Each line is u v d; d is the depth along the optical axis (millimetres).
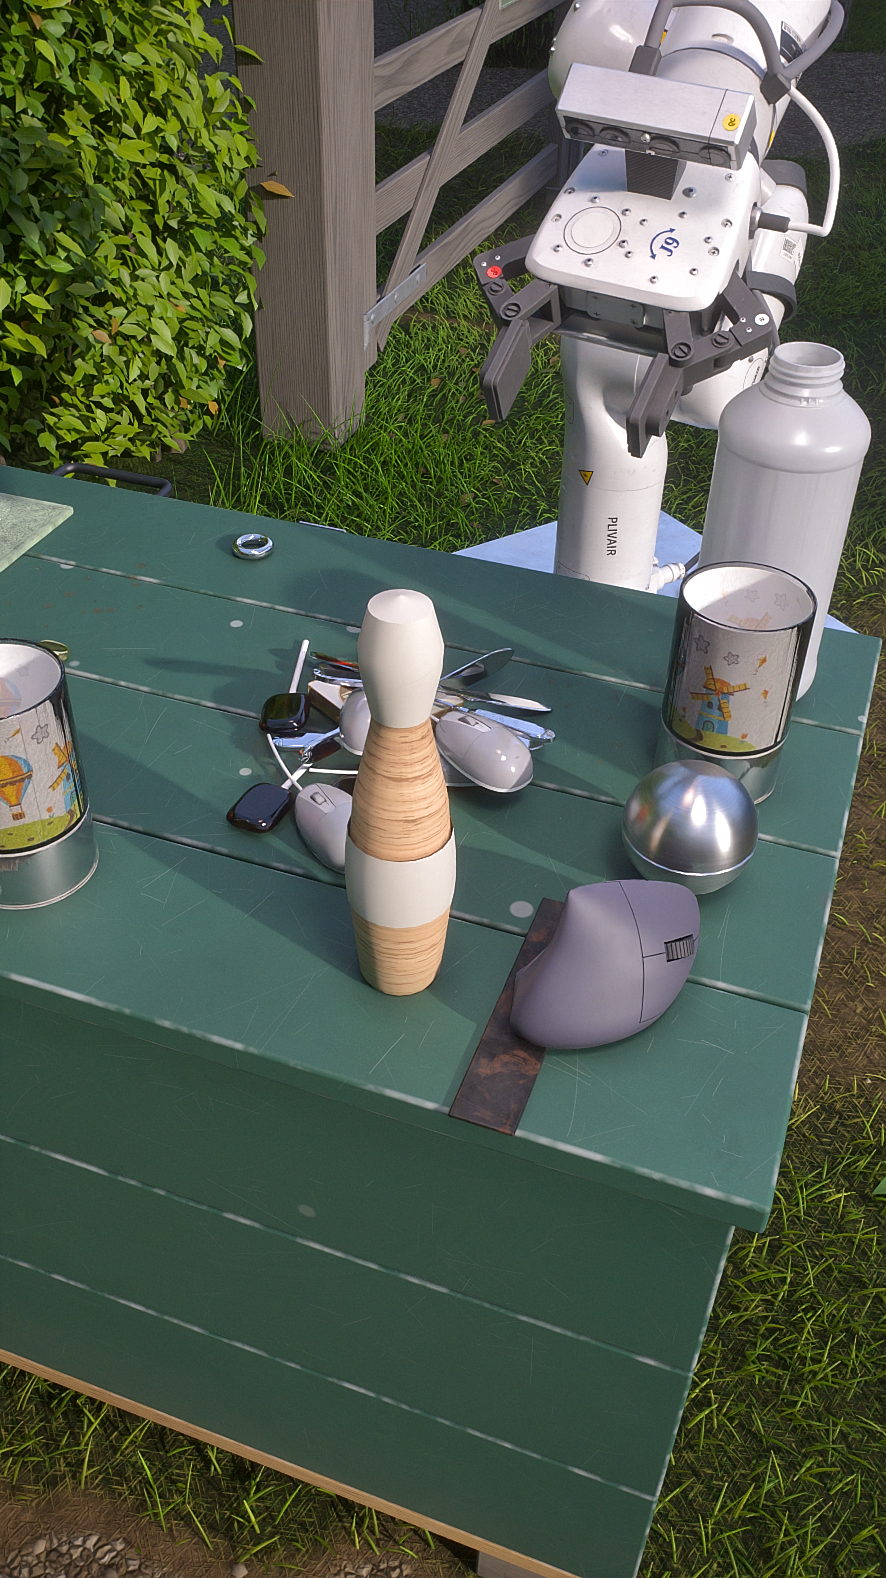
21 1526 1001
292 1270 780
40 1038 723
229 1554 989
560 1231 661
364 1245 735
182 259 2061
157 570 989
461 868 744
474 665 846
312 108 2063
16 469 1113
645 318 672
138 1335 909
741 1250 1191
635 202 662
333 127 2104
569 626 940
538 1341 731
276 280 2256
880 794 1693
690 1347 683
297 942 697
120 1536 997
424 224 2660
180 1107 715
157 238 2048
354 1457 906
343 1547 994
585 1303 692
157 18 1745
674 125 615
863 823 1649
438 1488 889
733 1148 603
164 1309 871
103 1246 847
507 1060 636
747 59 674
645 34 752
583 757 824
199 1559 986
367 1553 991
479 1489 868
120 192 2067
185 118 1859
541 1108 618
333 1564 985
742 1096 625
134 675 883
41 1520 1005
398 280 2598
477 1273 711
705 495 2299
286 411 2401
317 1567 983
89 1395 1005
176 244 2024
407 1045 645
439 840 610
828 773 816
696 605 772
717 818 683
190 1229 793
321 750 790
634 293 650
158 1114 727
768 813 785
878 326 2972
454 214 3561
